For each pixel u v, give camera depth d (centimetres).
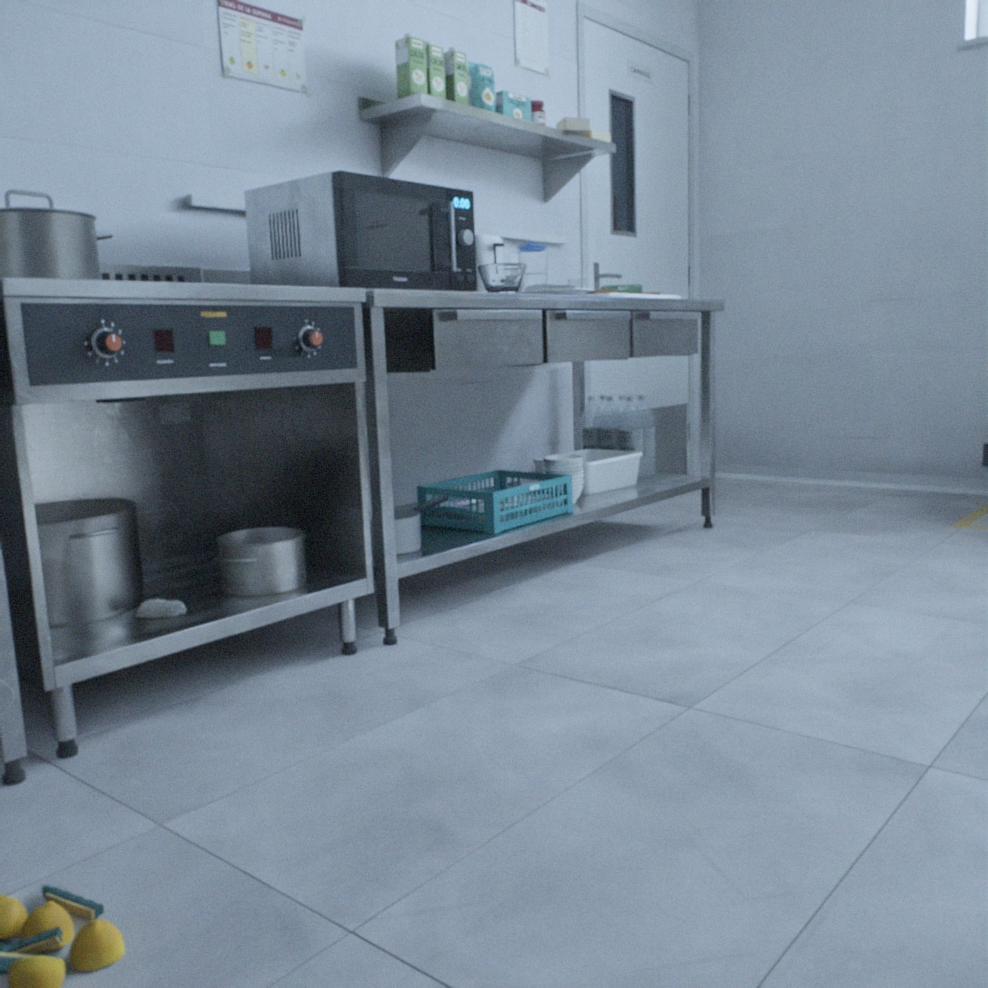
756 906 119.9
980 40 384.9
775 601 257.6
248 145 269.7
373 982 108.2
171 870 133.4
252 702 196.9
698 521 374.7
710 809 145.1
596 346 285.3
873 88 415.9
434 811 147.6
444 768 162.6
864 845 133.3
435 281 248.2
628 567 302.6
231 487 253.5
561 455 316.1
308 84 284.3
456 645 229.7
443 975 108.9
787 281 453.9
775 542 331.3
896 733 170.1
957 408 413.2
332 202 223.7
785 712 181.4
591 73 396.5
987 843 132.6
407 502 331.2
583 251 400.9
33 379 157.1
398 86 293.6
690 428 487.4
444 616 254.9
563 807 147.4
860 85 419.2
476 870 130.5
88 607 192.5
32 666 166.8
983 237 396.7
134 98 242.3
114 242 241.1
